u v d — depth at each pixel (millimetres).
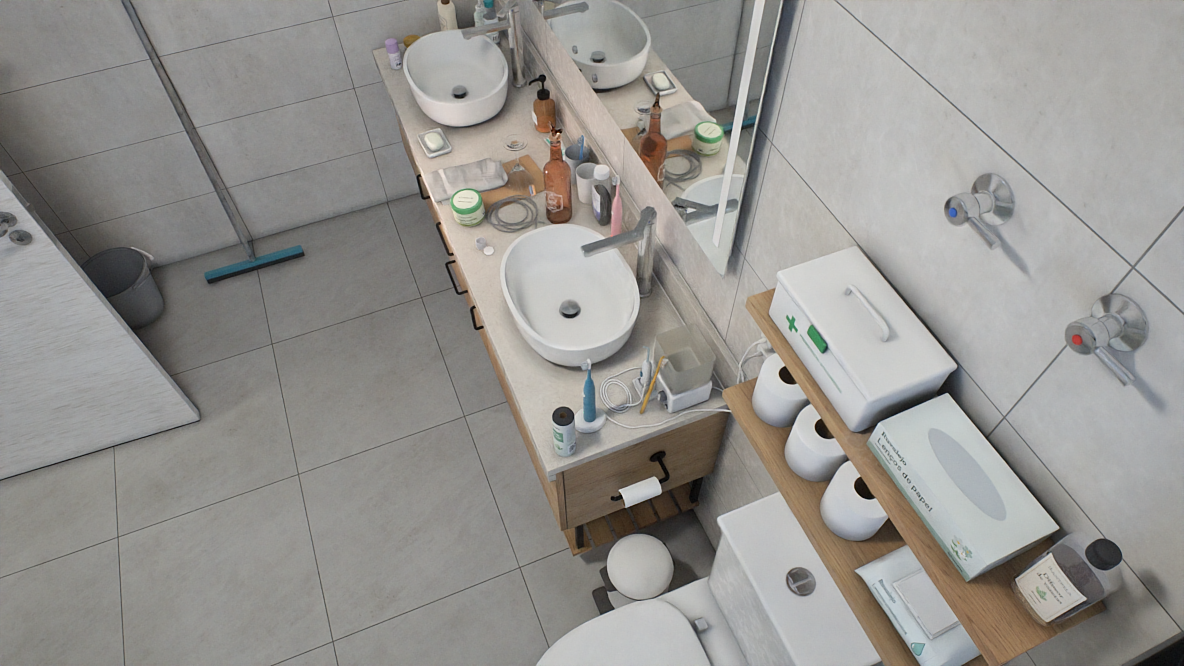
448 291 3075
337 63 2800
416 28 2817
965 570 937
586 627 1847
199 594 2354
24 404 2361
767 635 1605
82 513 2517
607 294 1995
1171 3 636
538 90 2339
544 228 1992
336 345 2920
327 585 2369
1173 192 687
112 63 2489
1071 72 745
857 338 1045
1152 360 761
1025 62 791
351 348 2911
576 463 1747
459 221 2165
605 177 2046
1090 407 854
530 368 1887
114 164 2756
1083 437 877
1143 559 848
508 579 2376
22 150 2585
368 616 2311
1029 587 897
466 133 2426
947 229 982
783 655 1547
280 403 2767
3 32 2293
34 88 2450
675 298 1966
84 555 2431
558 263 2054
